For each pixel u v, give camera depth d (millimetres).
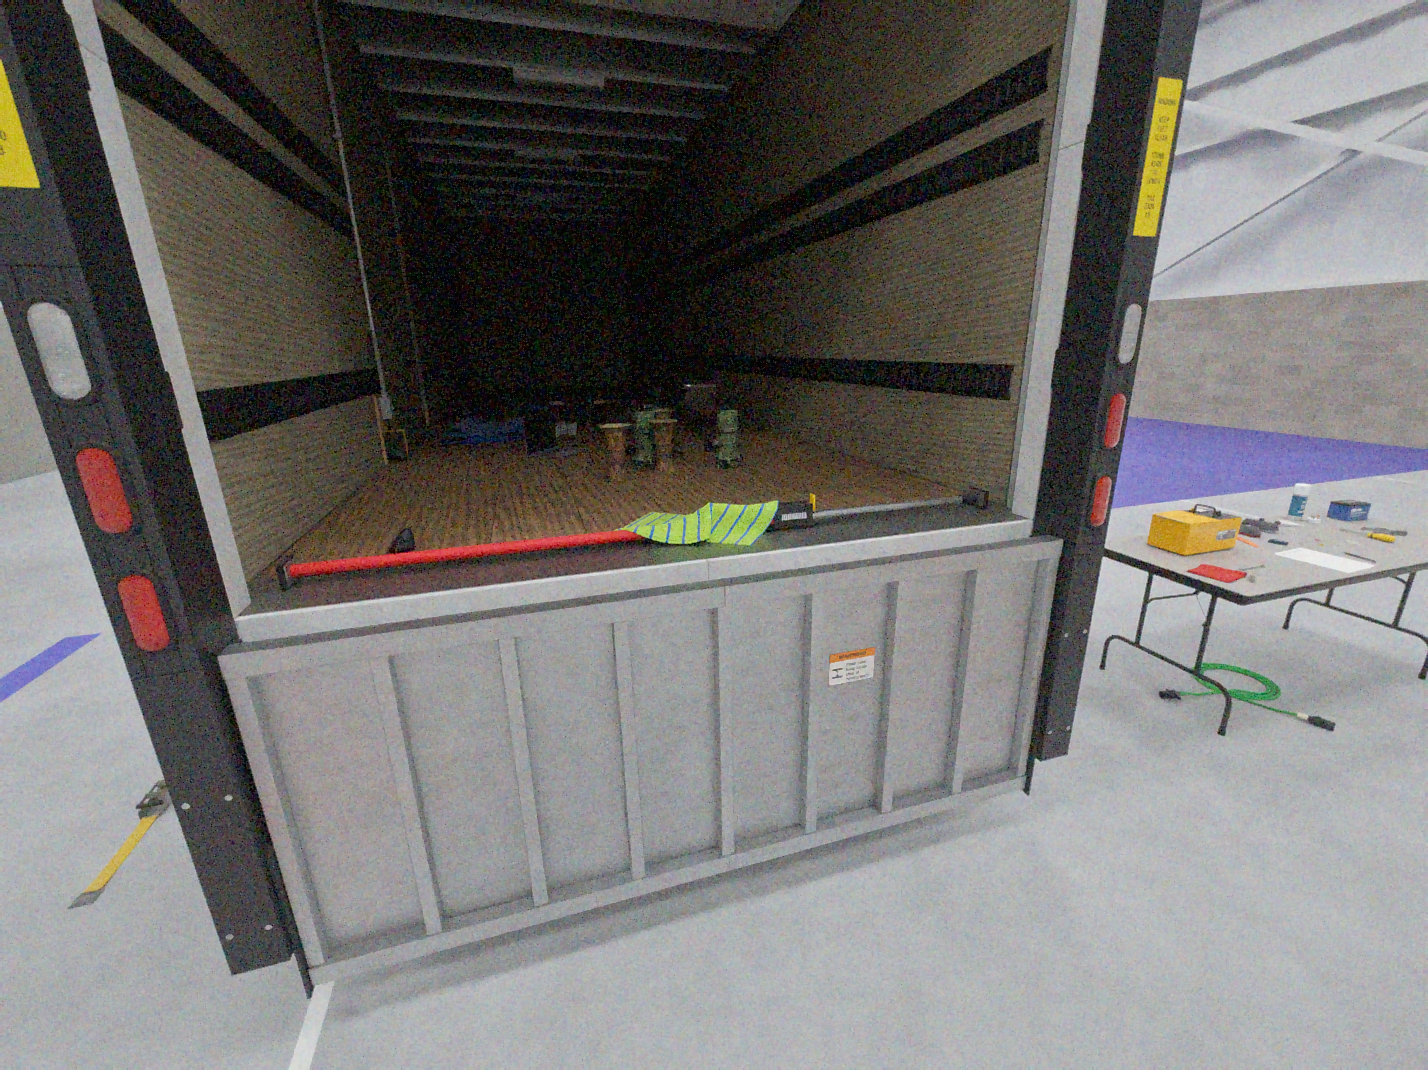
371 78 4144
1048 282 1925
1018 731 2178
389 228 4344
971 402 2405
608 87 4520
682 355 6598
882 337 2946
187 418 1323
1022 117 2031
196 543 1296
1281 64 10684
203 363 1544
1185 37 1549
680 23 3641
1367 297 9840
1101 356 1770
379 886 1616
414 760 1549
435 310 6153
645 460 3038
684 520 1938
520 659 1560
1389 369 9680
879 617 1873
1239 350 11669
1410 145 9302
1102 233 1727
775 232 3993
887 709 1940
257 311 1902
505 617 1467
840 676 1890
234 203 1823
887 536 1951
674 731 1762
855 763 2010
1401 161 9413
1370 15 9408
